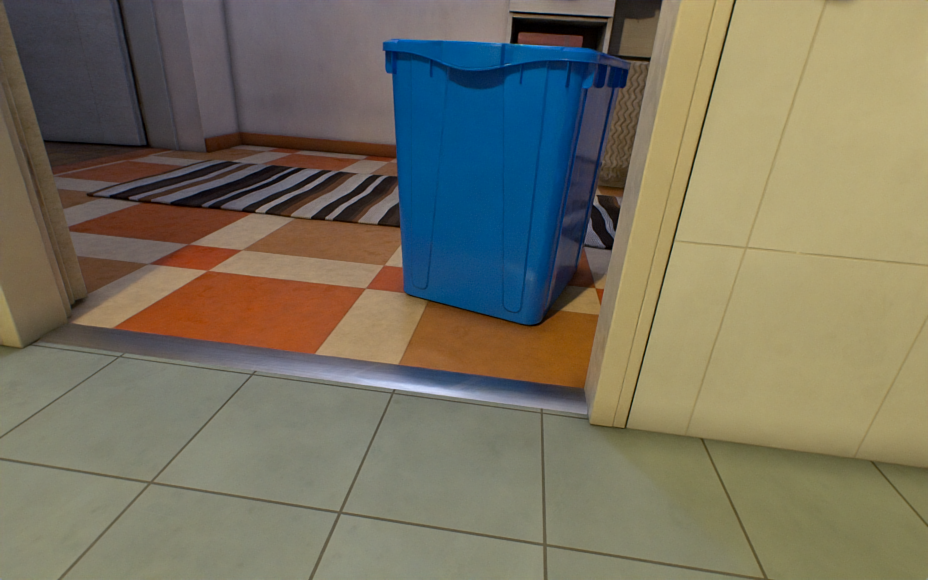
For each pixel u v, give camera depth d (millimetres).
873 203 477
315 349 747
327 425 593
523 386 686
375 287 969
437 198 825
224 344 737
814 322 534
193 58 2020
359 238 1234
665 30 468
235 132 2368
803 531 494
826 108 449
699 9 428
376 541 453
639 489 531
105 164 1821
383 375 689
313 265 1053
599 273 1116
